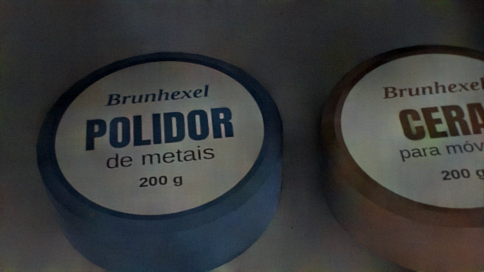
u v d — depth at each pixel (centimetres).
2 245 33.4
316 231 33.2
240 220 30.8
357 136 32.0
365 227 31.5
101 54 40.5
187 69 34.8
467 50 34.9
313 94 38.1
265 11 42.1
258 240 33.1
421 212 29.6
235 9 42.3
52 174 31.5
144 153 31.9
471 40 40.0
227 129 32.5
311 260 32.4
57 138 32.6
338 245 32.8
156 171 31.3
